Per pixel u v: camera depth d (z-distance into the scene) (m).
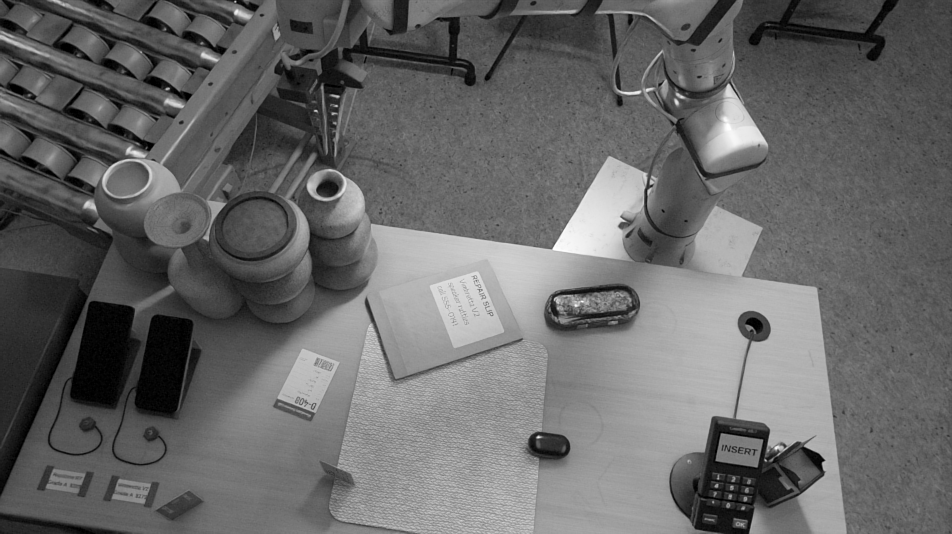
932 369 2.307
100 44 1.854
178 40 1.819
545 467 1.164
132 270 1.307
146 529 1.093
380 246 1.353
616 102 2.805
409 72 2.837
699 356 1.270
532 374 1.237
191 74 1.812
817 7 3.120
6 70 1.803
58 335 1.218
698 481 1.135
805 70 2.932
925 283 2.463
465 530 1.108
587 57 2.917
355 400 1.201
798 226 2.556
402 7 0.793
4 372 1.156
